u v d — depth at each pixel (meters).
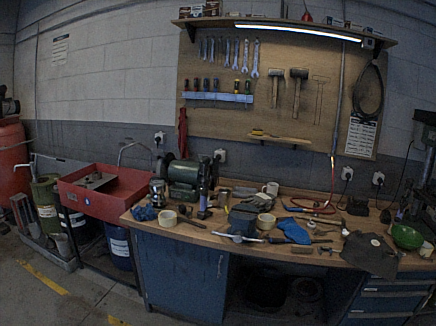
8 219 2.236
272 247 1.066
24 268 1.601
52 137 2.165
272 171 1.660
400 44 1.137
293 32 1.335
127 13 1.557
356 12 1.164
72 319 1.282
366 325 1.085
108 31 1.644
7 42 1.864
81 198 1.498
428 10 0.962
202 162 1.170
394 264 0.874
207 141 1.718
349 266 0.951
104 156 2.015
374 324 1.069
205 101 1.615
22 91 2.143
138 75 1.699
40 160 2.346
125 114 1.829
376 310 1.035
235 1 1.356
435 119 0.952
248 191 1.662
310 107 1.446
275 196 1.433
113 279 1.802
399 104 1.270
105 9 1.585
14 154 1.946
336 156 1.507
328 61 1.320
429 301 1.283
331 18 1.095
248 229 1.063
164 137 1.773
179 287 1.320
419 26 1.037
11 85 2.146
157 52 1.606
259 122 1.565
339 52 1.280
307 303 1.506
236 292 1.635
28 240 1.865
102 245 1.980
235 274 1.592
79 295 1.529
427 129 1.066
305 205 1.505
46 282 1.544
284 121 1.519
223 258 1.158
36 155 1.870
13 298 1.235
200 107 1.637
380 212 1.412
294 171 1.618
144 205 1.373
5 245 1.794
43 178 2.034
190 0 1.421
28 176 2.220
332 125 1.439
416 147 1.198
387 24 1.121
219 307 1.293
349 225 1.258
